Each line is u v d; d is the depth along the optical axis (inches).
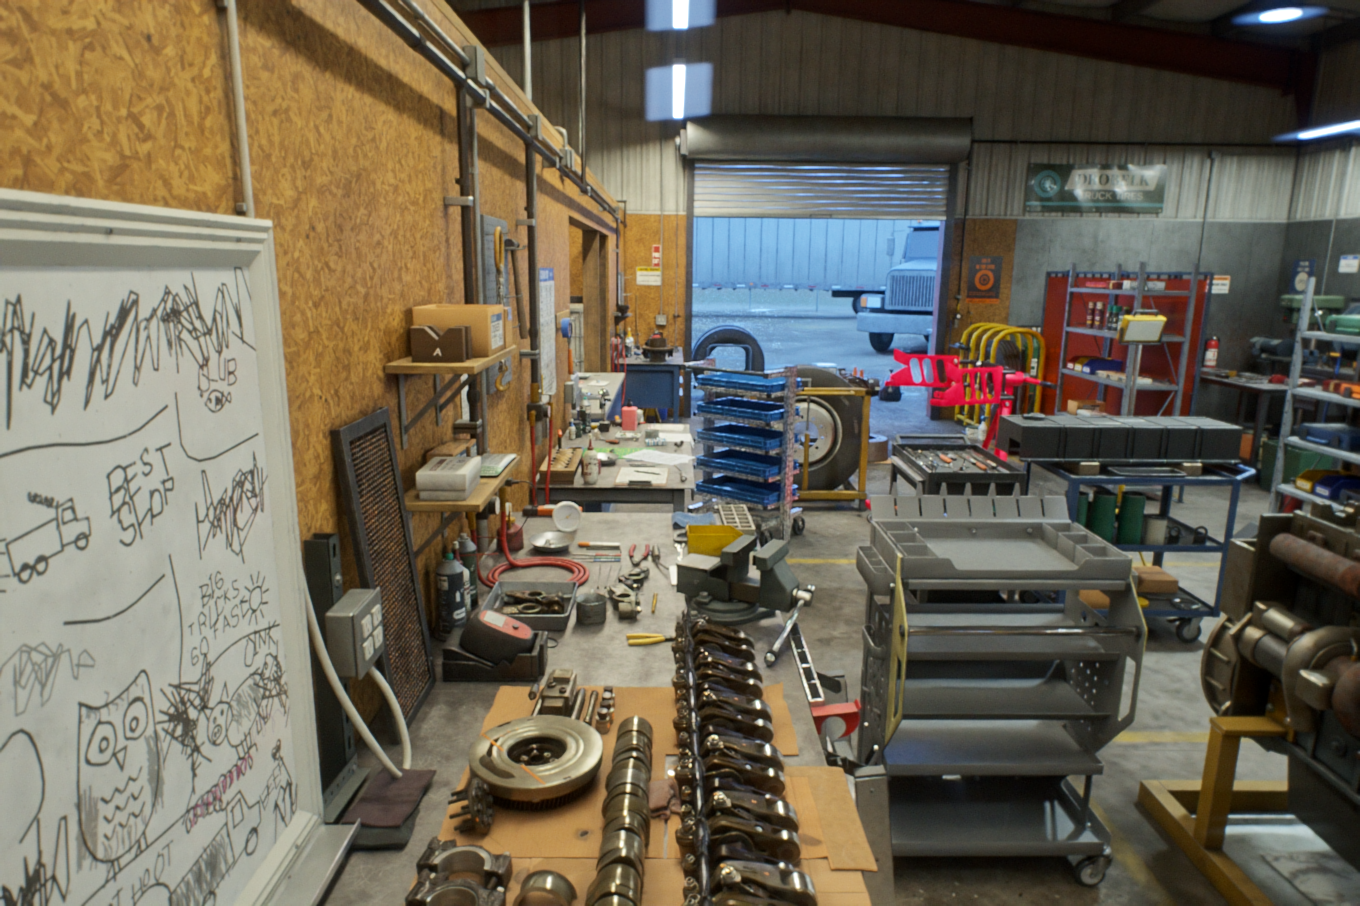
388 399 71.97
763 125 375.97
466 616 87.75
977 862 105.54
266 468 46.43
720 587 88.75
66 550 31.15
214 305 41.02
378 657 63.42
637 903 45.91
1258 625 100.08
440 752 64.10
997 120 393.87
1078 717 99.14
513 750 61.32
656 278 407.17
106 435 33.29
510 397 125.91
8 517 28.41
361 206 65.33
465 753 64.01
